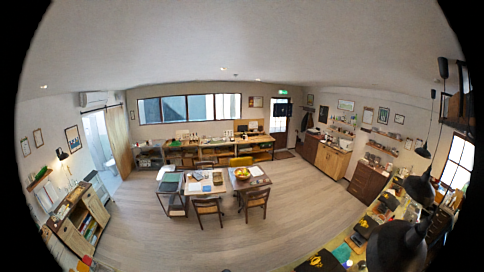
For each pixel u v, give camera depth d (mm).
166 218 1805
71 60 238
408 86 728
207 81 3574
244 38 704
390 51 359
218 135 4136
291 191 2731
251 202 1939
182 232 1597
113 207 1546
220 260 1209
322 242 1342
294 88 4440
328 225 1643
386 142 1733
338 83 2289
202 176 2158
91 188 1023
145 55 756
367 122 2232
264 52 985
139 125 3316
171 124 3638
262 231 1755
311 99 4179
